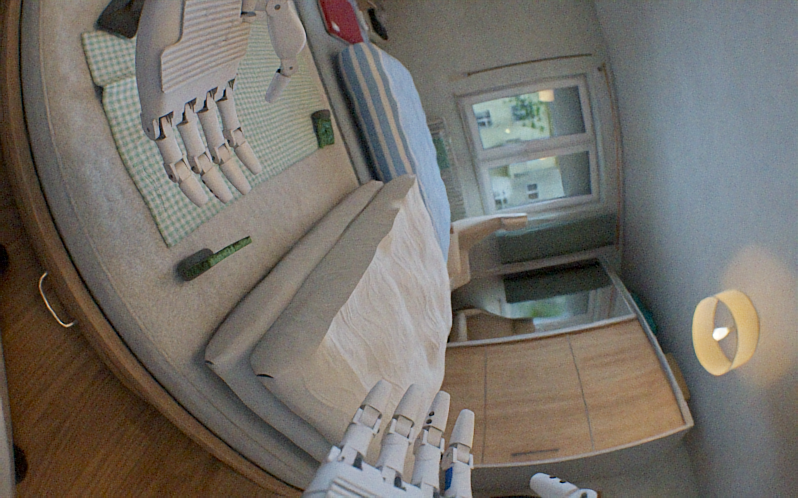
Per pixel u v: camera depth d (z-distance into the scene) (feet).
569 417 4.565
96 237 0.668
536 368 6.031
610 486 3.967
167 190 0.989
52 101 0.408
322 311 1.026
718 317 3.326
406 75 4.108
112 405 1.382
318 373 0.840
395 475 0.335
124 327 0.825
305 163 2.099
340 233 1.726
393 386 1.273
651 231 6.306
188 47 0.315
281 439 1.325
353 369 1.013
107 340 0.849
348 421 0.980
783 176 1.322
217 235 1.256
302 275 1.357
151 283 0.876
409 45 7.182
